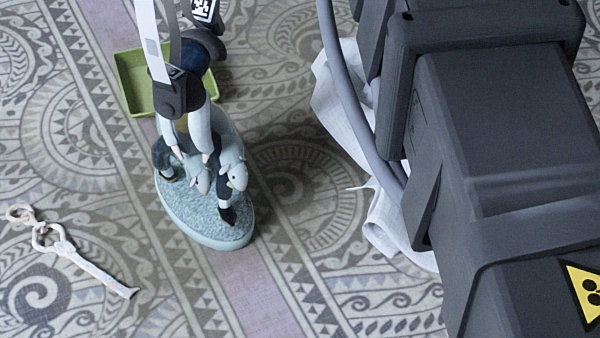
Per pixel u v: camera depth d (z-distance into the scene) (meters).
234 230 0.855
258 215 0.892
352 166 0.932
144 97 0.967
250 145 0.944
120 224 0.885
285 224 0.887
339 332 0.824
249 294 0.844
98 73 0.996
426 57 0.280
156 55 0.663
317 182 0.920
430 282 0.857
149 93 0.970
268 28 1.036
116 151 0.937
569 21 0.281
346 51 0.970
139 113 0.934
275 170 0.927
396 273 0.860
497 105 0.269
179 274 0.855
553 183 0.253
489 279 0.237
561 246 0.237
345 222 0.891
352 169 0.929
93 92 0.980
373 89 0.333
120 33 1.030
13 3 1.053
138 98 0.966
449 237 0.266
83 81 0.989
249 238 0.868
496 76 0.276
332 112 0.878
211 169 0.828
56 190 0.907
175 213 0.872
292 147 0.943
